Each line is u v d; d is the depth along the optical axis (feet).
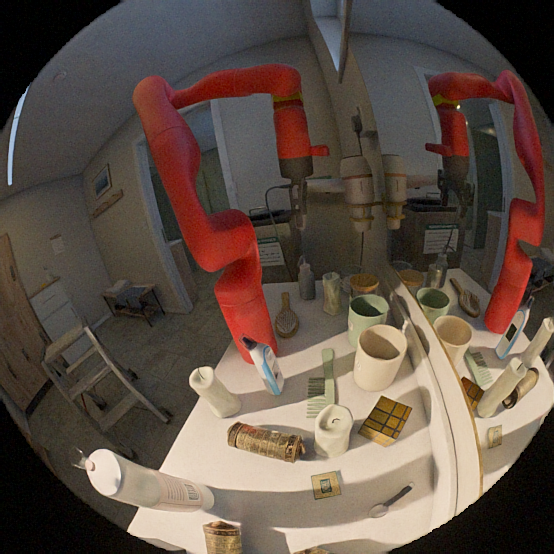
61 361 3.025
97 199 5.397
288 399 0.936
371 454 0.497
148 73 2.119
